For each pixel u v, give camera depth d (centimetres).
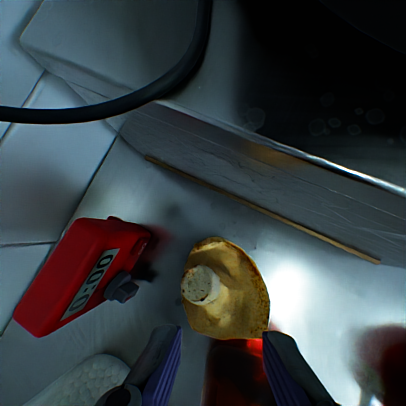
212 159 12.4
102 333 19.0
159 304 18.9
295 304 17.7
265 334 8.3
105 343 18.8
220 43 8.6
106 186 21.6
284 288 18.0
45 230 19.9
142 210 20.7
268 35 8.4
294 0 8.6
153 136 13.7
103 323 19.1
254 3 8.8
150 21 9.2
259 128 7.8
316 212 12.8
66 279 11.7
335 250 18.2
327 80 7.8
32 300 11.6
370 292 17.3
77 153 19.4
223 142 9.3
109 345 18.7
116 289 15.5
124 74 8.8
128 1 9.5
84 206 21.5
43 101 14.9
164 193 20.8
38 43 9.6
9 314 20.4
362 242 14.5
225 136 8.6
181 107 8.3
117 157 22.1
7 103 13.1
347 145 7.3
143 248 18.0
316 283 17.9
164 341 7.4
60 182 19.0
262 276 18.4
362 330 16.9
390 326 16.8
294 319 17.5
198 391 17.3
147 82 8.7
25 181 16.1
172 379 7.1
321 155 7.3
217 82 8.3
